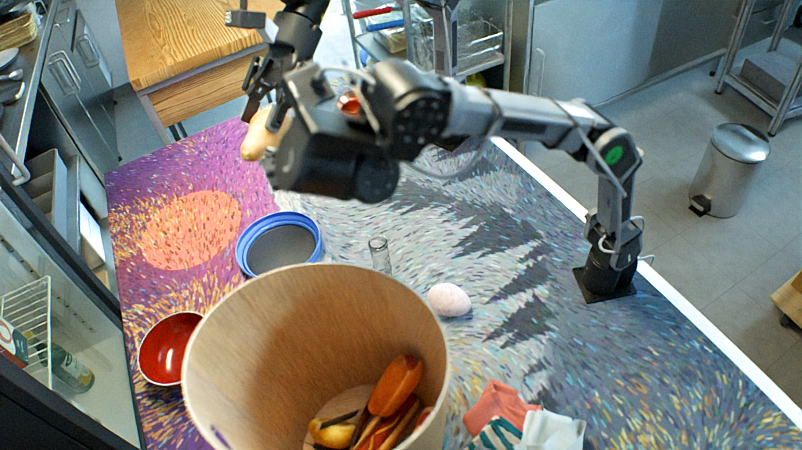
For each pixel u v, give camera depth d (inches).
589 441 27.76
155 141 106.54
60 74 72.34
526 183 42.86
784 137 87.50
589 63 78.26
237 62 52.64
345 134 16.09
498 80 80.33
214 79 52.49
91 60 98.59
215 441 15.83
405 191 43.66
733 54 90.74
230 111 111.08
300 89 18.95
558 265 36.65
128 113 116.65
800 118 91.01
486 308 34.81
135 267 40.75
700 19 86.31
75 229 59.36
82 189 75.05
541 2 65.28
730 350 30.45
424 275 37.31
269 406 24.84
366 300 24.72
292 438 27.31
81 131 73.35
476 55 69.97
